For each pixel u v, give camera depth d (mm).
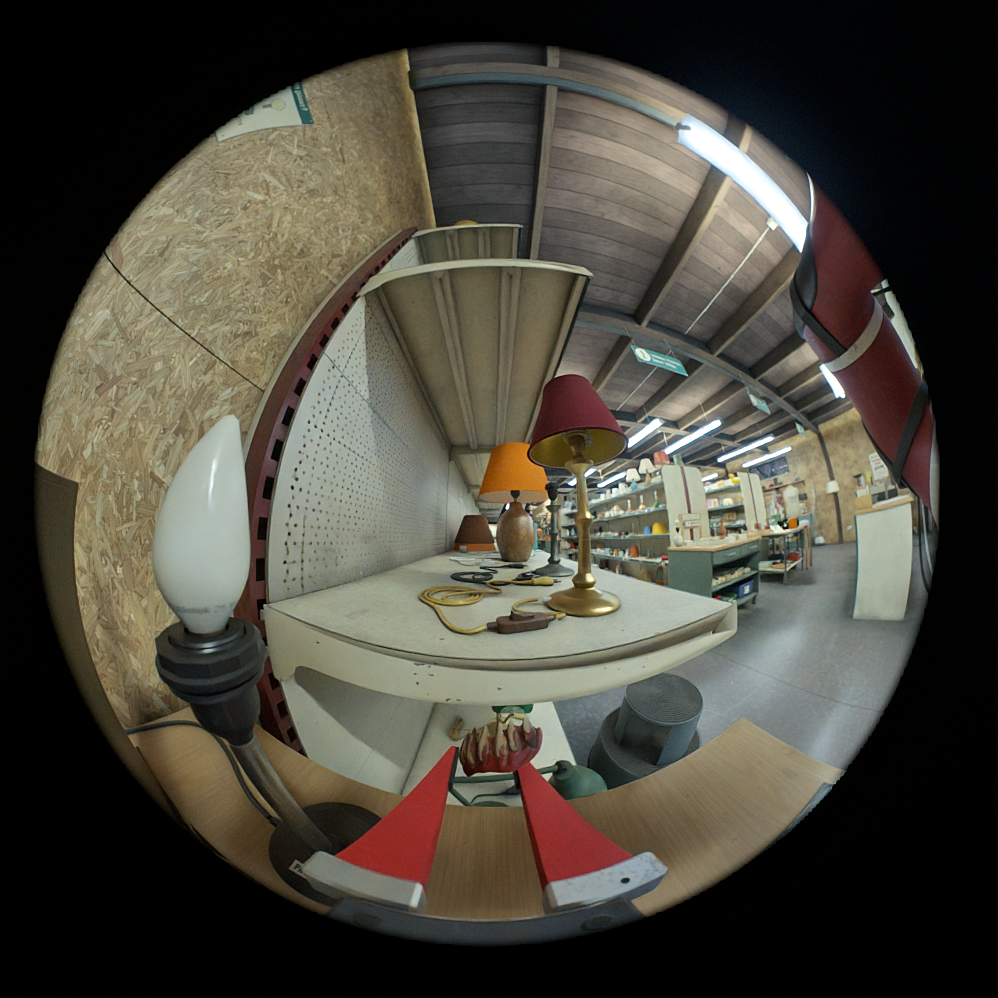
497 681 125
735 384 1501
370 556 386
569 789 146
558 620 196
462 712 600
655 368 1846
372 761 189
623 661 123
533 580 362
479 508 4177
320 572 238
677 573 1494
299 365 186
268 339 163
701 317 987
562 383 269
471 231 392
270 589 148
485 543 1171
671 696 329
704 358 1280
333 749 132
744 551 1079
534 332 456
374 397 386
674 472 1909
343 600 212
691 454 4190
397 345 450
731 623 117
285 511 186
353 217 184
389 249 288
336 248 200
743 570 1129
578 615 199
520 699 120
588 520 254
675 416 2739
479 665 129
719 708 322
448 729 497
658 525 2094
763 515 1706
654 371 1909
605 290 1113
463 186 442
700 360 1324
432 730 482
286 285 149
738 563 1315
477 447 1226
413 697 121
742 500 1911
